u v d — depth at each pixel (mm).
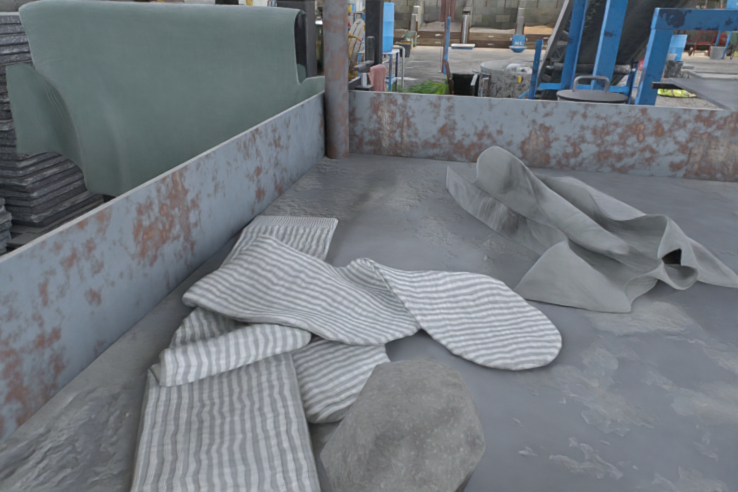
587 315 381
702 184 655
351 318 353
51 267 285
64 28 904
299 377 306
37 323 280
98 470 252
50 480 246
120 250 339
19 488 242
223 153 457
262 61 847
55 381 297
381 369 239
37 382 284
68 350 304
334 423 282
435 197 600
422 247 480
